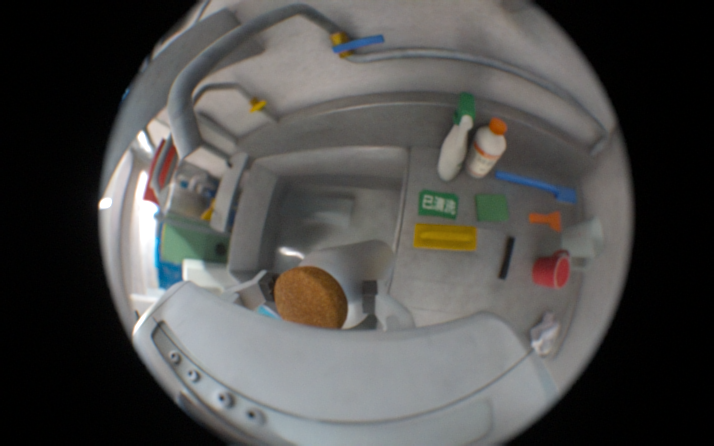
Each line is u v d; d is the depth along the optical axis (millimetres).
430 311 301
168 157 246
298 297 79
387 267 177
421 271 336
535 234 246
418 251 348
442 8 67
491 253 289
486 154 244
